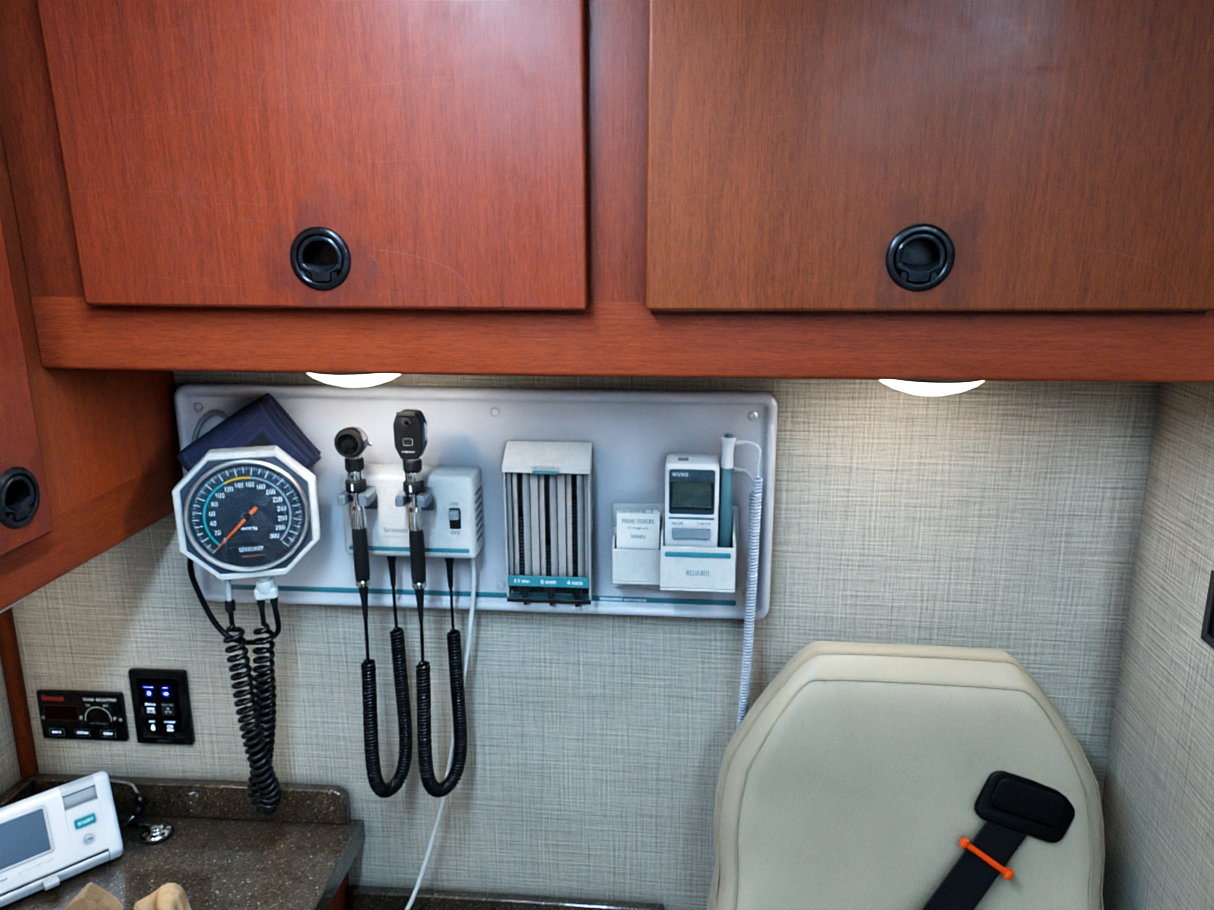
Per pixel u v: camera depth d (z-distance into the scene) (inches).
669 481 47.91
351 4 36.31
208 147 38.20
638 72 36.67
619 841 57.45
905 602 51.87
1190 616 44.53
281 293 39.43
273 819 58.47
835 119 35.67
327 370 40.94
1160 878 47.22
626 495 51.04
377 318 40.13
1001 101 35.00
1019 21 34.30
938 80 35.02
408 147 37.43
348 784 58.27
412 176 37.70
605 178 37.78
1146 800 48.60
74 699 58.26
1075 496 49.52
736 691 54.20
